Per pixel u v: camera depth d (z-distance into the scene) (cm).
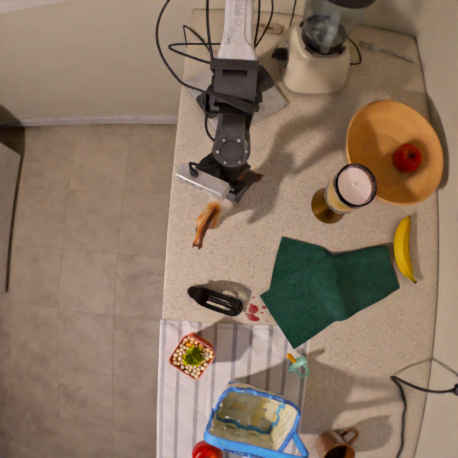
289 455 59.8
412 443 81.0
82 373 171.6
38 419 167.5
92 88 151.1
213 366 84.7
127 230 181.3
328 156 91.5
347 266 85.7
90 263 179.1
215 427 77.1
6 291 177.0
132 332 174.6
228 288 87.2
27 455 164.0
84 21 102.8
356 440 81.6
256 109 60.4
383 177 89.5
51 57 123.1
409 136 89.2
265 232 89.0
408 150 84.1
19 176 185.5
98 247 180.2
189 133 92.3
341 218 89.0
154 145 187.0
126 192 183.8
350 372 84.2
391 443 81.2
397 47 96.3
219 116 58.3
